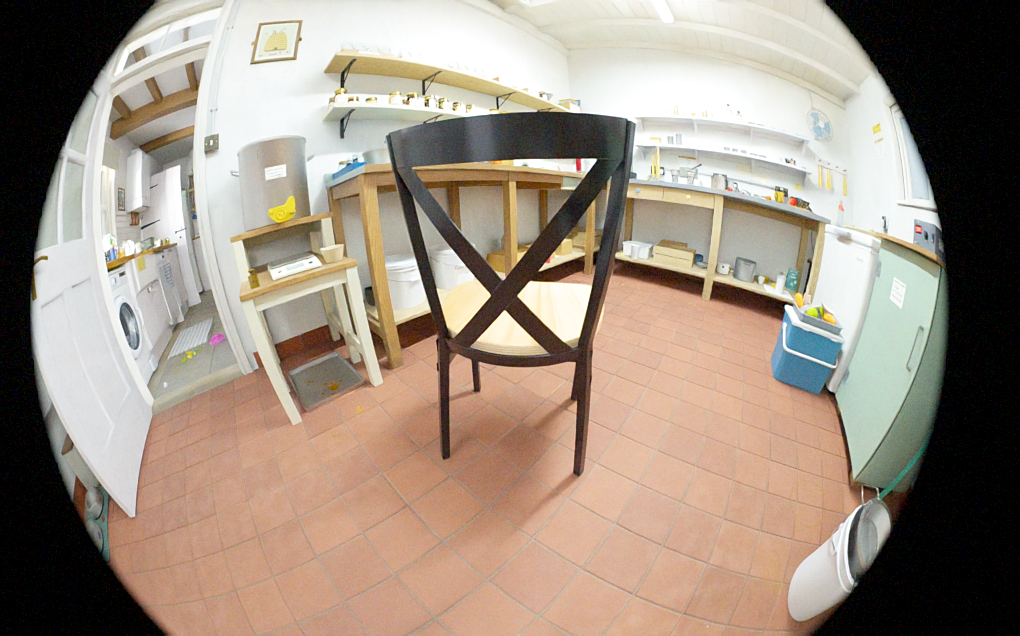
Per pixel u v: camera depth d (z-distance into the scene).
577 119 0.323
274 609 0.257
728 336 1.365
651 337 1.442
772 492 0.455
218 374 1.161
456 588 0.434
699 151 1.877
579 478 0.720
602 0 1.169
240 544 0.395
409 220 0.515
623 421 0.911
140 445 0.474
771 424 0.703
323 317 1.510
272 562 0.389
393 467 0.778
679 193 1.793
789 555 0.229
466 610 0.380
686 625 0.226
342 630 0.276
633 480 0.680
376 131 1.399
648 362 1.228
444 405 0.724
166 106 0.817
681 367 1.159
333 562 0.452
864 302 0.454
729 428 0.764
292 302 1.349
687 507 0.544
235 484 0.585
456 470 0.777
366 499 0.658
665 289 2.148
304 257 0.919
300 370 1.247
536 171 1.584
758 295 1.931
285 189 0.887
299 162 0.919
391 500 0.665
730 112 1.448
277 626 0.212
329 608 0.325
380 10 1.009
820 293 0.983
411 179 0.440
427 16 1.236
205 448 0.676
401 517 0.616
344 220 1.452
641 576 0.401
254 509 0.527
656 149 2.036
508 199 1.549
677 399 0.973
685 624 0.230
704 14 0.793
